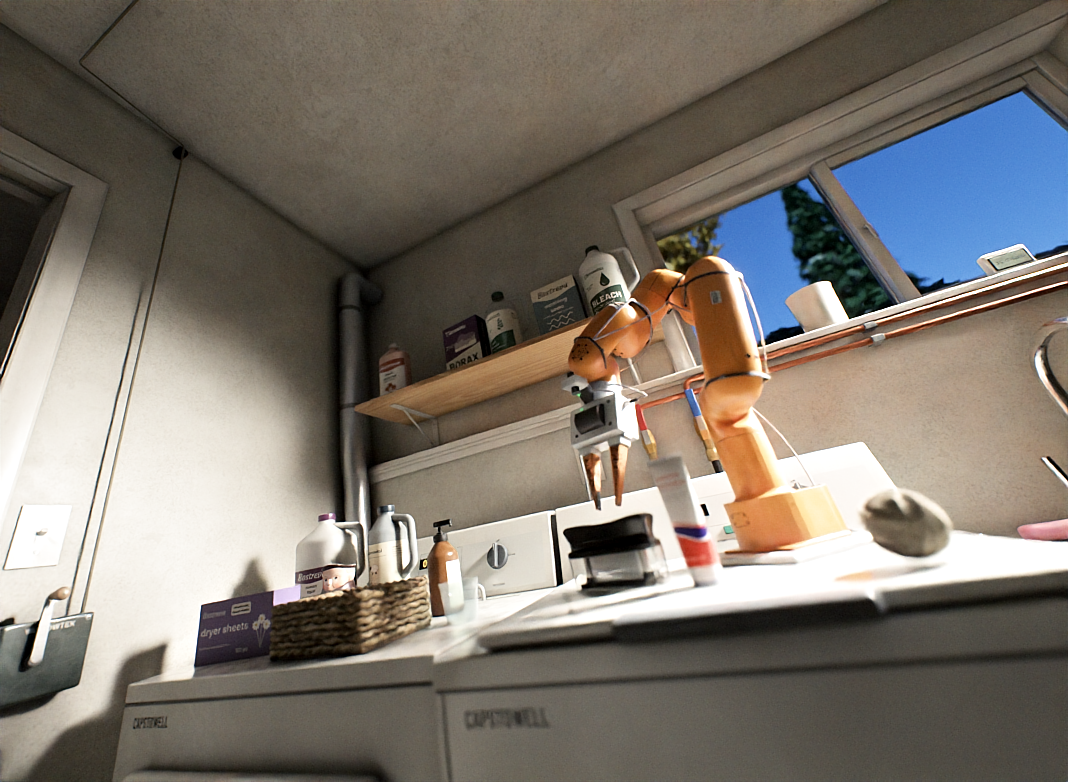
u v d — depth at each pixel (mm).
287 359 1432
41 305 875
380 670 534
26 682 670
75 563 802
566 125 1505
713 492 892
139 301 1062
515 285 1609
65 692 737
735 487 658
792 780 324
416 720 495
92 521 843
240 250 1404
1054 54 1154
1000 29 1130
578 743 392
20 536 747
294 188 1543
